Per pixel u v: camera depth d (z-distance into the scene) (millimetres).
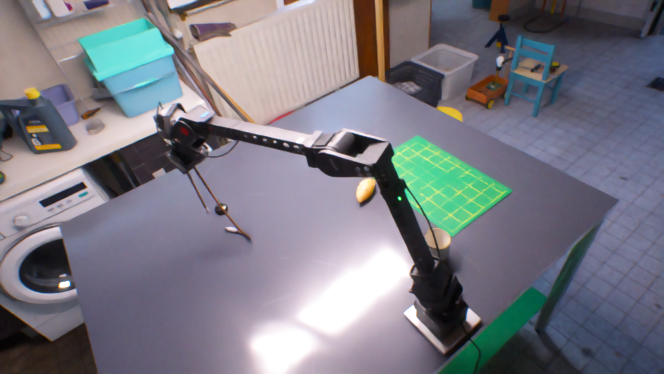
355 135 781
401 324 1030
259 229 1329
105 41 1883
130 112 1931
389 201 789
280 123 1789
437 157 1493
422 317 990
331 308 1086
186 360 1025
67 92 1991
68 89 1986
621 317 1873
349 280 1145
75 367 1993
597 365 1733
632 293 1953
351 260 1195
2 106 1647
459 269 1131
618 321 1861
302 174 1512
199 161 1107
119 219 1442
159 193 1524
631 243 2159
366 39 3286
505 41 3974
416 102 1791
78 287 1237
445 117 1681
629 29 3932
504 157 1456
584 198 1272
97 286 1231
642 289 1963
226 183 1523
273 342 1033
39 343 2116
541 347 1812
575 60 3624
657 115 2922
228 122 897
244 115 2365
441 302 897
